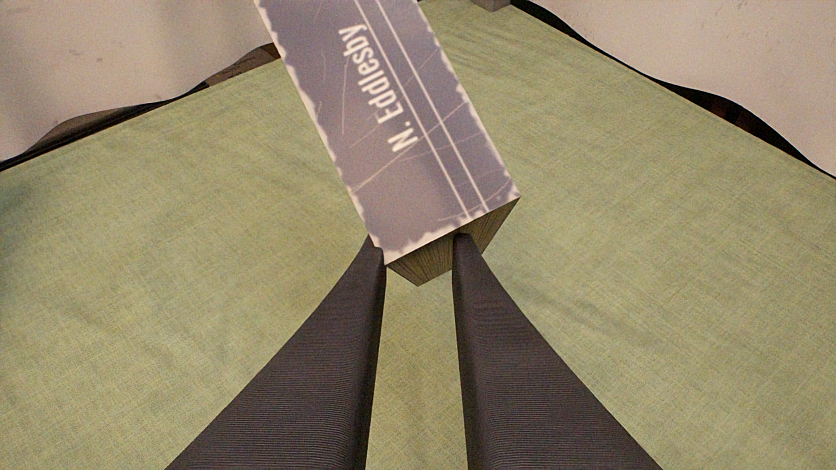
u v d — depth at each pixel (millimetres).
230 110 664
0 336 472
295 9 131
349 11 131
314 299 506
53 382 449
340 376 83
